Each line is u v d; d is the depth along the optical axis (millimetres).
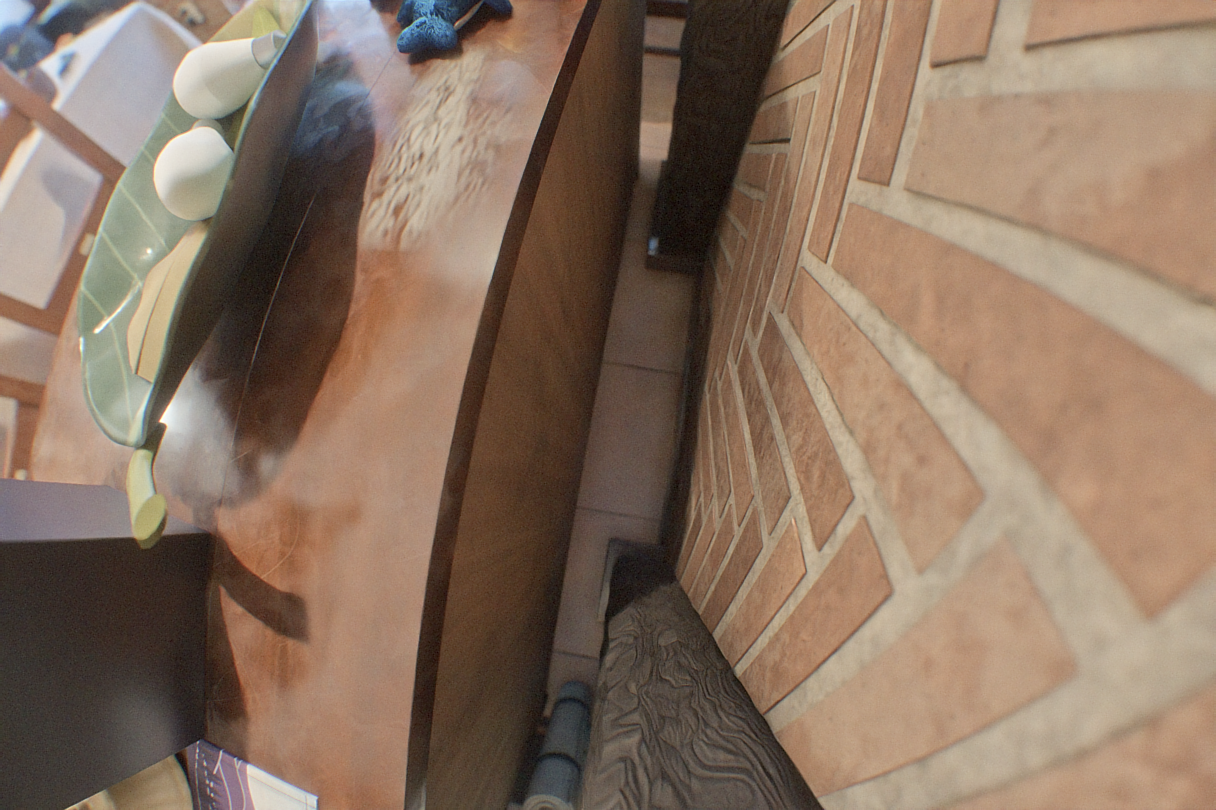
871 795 113
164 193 180
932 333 144
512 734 491
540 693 747
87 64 435
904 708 114
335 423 214
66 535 115
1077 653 61
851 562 179
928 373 147
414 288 227
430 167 244
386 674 189
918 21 138
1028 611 79
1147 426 55
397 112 257
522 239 266
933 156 141
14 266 428
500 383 277
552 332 407
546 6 275
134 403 176
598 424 1019
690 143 662
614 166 623
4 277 411
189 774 171
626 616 436
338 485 208
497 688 378
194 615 187
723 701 249
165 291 186
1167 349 51
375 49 276
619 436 1012
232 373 223
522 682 523
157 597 162
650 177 1145
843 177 237
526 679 554
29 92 308
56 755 83
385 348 221
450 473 215
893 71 168
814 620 200
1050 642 69
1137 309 59
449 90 258
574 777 554
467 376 219
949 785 83
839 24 232
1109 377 66
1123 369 62
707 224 880
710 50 470
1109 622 56
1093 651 57
